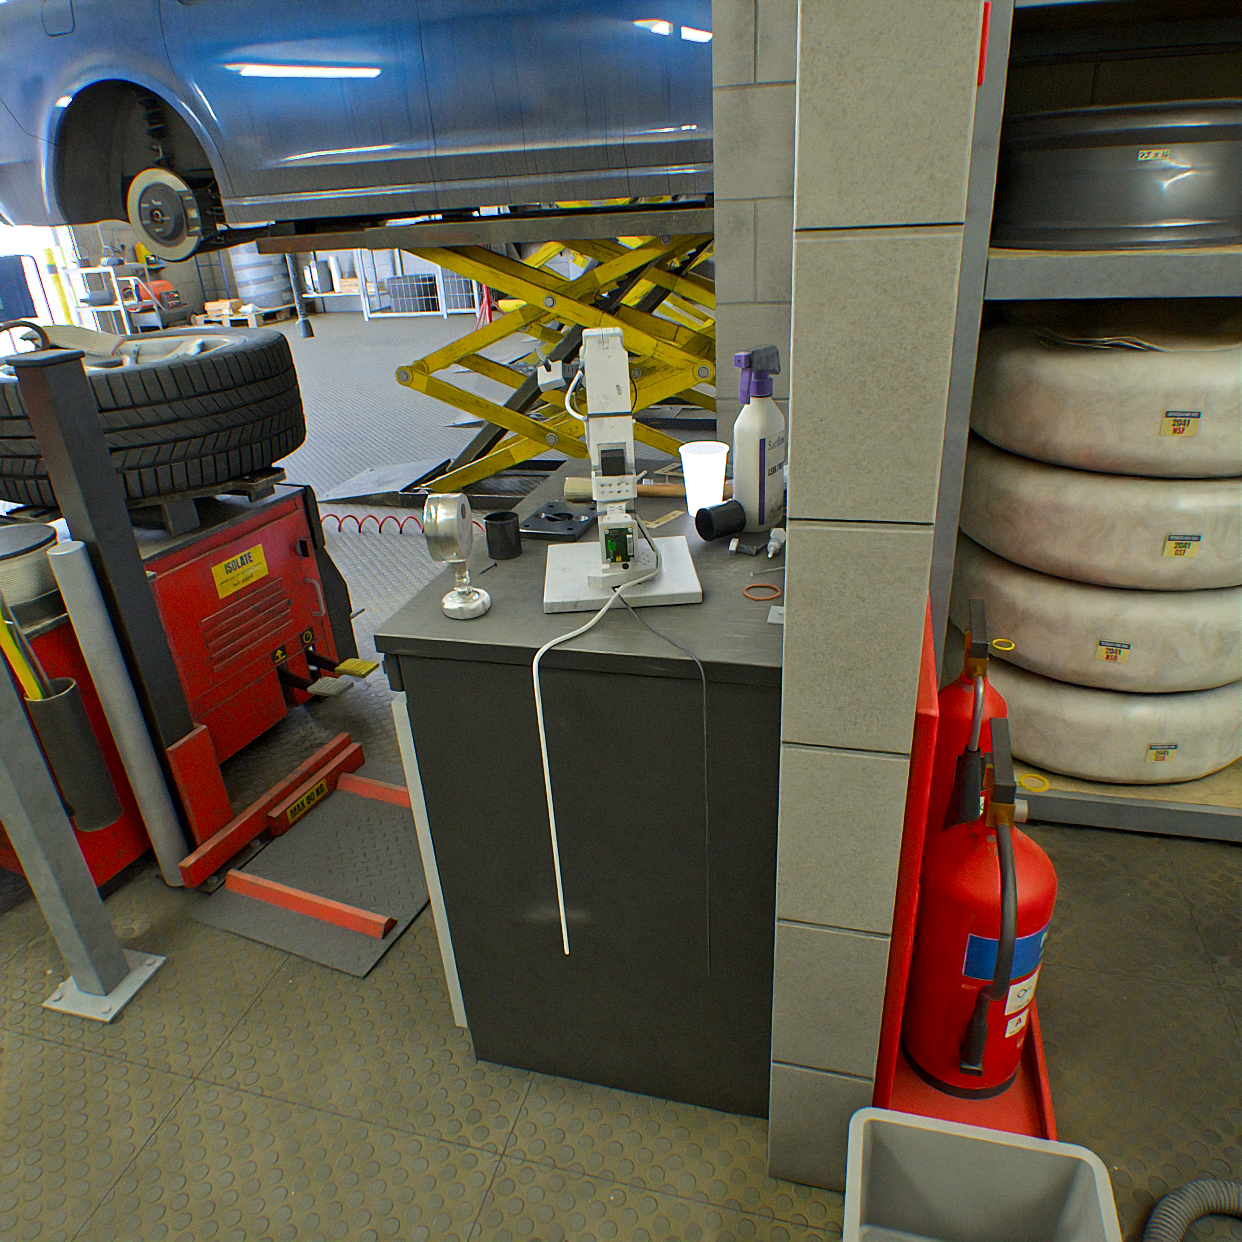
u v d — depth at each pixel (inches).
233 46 124.10
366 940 61.48
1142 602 60.52
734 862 40.91
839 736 32.92
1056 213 55.11
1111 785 67.43
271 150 129.52
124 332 393.62
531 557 47.73
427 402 225.31
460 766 42.78
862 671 31.52
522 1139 48.10
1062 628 62.86
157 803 64.11
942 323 25.94
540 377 49.04
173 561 72.52
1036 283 52.32
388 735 85.66
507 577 45.43
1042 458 60.98
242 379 69.86
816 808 34.60
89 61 129.88
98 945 57.18
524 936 46.87
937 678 65.04
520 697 40.00
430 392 139.71
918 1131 39.34
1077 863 64.59
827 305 26.56
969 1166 39.42
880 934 36.50
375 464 174.72
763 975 43.56
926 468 27.88
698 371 127.96
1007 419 61.55
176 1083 52.31
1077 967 56.20
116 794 62.88
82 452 55.02
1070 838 67.04
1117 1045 50.99
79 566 56.15
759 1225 43.34
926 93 23.56
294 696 87.74
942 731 56.17
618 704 38.75
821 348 27.14
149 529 76.08
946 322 25.90
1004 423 61.87
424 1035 54.54
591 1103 49.82
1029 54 68.11
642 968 45.58
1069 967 56.24
